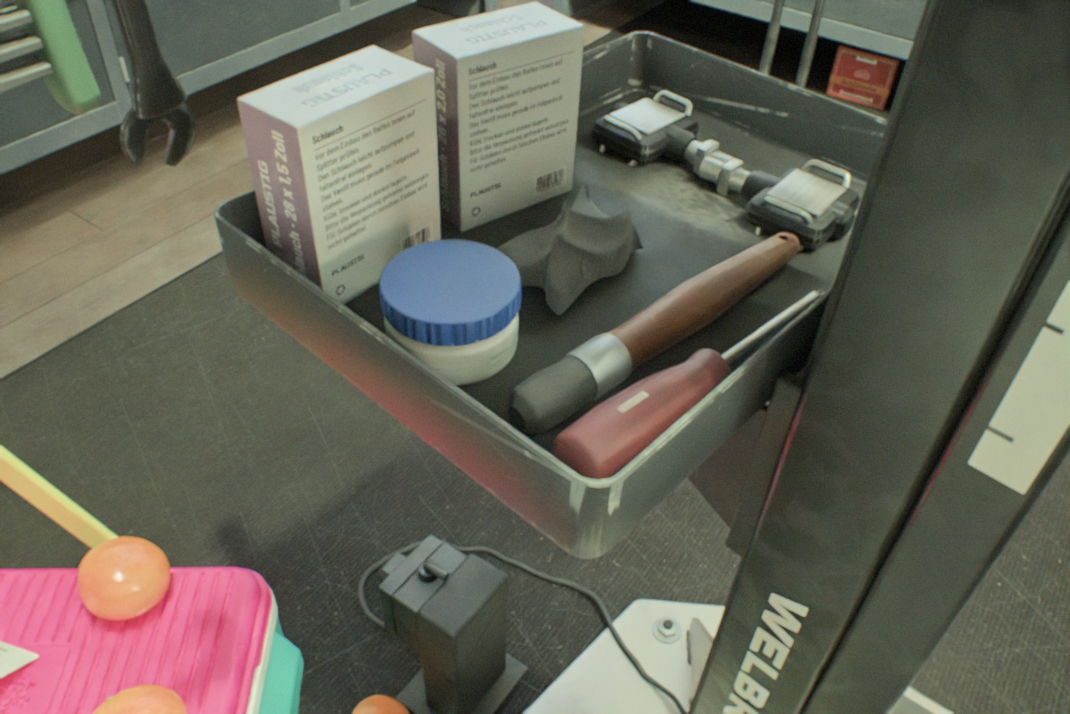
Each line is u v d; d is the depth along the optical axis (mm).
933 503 351
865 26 1973
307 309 400
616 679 983
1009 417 309
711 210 530
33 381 1319
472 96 450
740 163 535
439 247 418
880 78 2125
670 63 626
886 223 307
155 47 465
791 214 495
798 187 512
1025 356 294
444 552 894
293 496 1175
